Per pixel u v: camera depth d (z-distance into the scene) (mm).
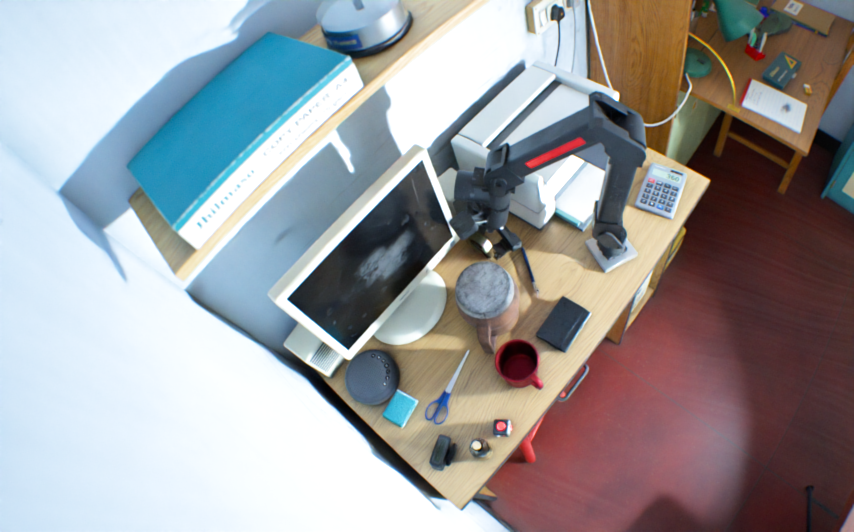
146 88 554
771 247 1718
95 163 550
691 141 1766
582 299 1045
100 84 494
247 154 512
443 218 985
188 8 531
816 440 1344
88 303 371
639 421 1567
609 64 1384
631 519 1422
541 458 1593
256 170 534
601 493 1488
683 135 1601
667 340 1671
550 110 1102
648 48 1218
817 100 1136
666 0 1034
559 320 1020
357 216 786
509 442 942
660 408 1568
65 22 407
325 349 1018
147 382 363
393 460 1056
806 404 1414
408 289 1035
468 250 1170
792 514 1257
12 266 271
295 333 1017
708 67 1250
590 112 714
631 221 1104
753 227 1777
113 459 227
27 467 153
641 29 1179
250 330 993
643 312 1742
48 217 419
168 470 275
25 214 359
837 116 1660
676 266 1790
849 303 1516
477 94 1137
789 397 1447
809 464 1315
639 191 1136
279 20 654
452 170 1122
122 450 244
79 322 325
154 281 661
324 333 891
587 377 1685
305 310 812
